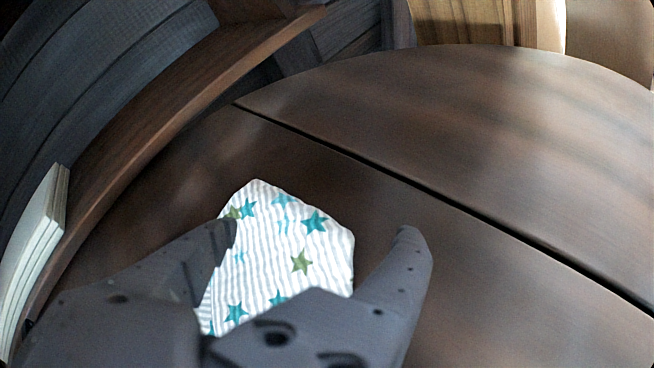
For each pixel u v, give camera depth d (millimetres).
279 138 235
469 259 128
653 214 88
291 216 162
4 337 172
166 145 297
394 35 834
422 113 198
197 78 337
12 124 329
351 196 175
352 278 140
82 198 281
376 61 262
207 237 90
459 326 111
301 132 235
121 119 390
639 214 94
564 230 114
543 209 126
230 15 445
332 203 177
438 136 180
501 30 286
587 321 84
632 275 81
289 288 145
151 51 509
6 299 185
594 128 138
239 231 172
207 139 279
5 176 343
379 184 173
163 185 261
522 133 158
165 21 510
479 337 105
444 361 104
